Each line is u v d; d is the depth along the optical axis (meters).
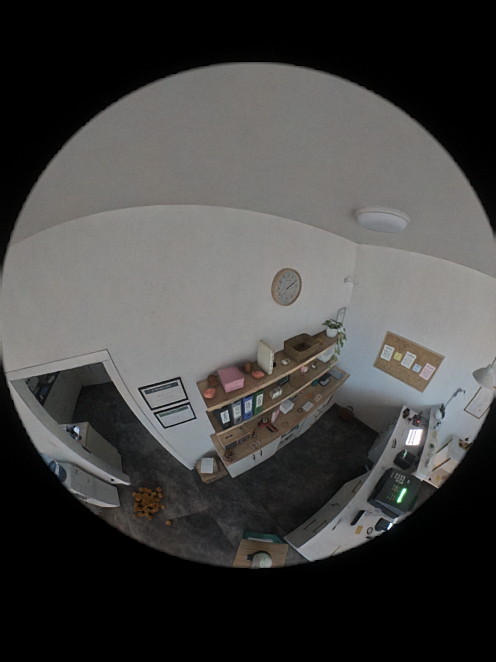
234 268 0.914
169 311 0.782
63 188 0.126
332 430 1.996
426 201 0.223
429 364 1.070
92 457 0.634
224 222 0.778
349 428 1.958
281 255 1.075
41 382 0.978
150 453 1.478
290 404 1.617
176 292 0.772
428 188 0.161
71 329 0.467
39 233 0.211
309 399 1.769
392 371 1.537
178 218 0.640
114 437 1.489
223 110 0.112
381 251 1.459
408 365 1.331
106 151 0.115
